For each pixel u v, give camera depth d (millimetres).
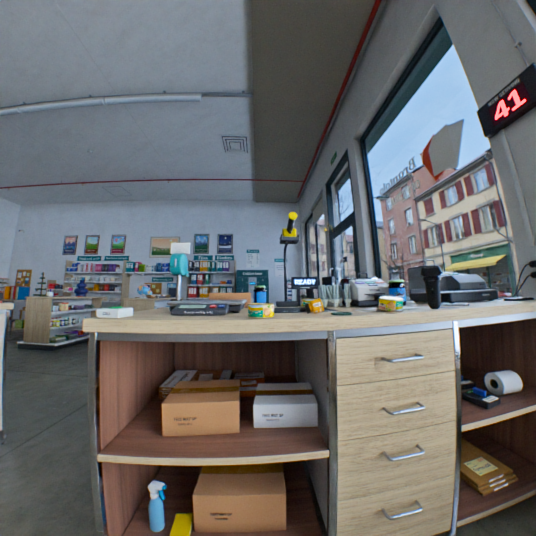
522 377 835
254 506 623
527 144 861
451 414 622
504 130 960
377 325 635
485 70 1010
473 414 670
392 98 2125
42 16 1702
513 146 929
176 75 2656
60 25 1832
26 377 1970
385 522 549
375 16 1966
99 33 2000
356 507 553
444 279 1071
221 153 4473
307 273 6343
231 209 6783
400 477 577
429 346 652
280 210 6910
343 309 891
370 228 2688
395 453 589
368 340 640
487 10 915
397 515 524
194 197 6559
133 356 771
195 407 667
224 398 707
